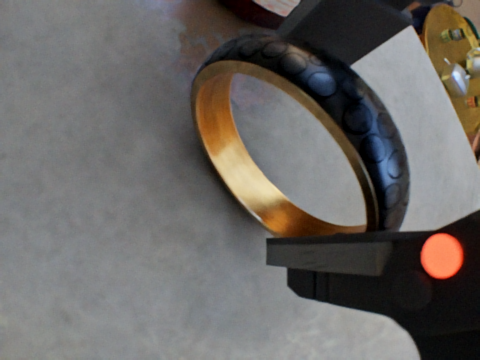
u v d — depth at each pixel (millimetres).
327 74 56
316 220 111
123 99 107
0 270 87
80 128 100
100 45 103
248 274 128
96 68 103
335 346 151
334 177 151
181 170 117
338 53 74
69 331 96
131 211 108
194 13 119
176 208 115
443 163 203
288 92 60
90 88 102
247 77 130
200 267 119
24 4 90
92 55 102
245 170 121
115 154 106
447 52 1121
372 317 164
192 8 119
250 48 64
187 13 118
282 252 66
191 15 119
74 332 97
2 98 88
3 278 87
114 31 105
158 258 112
